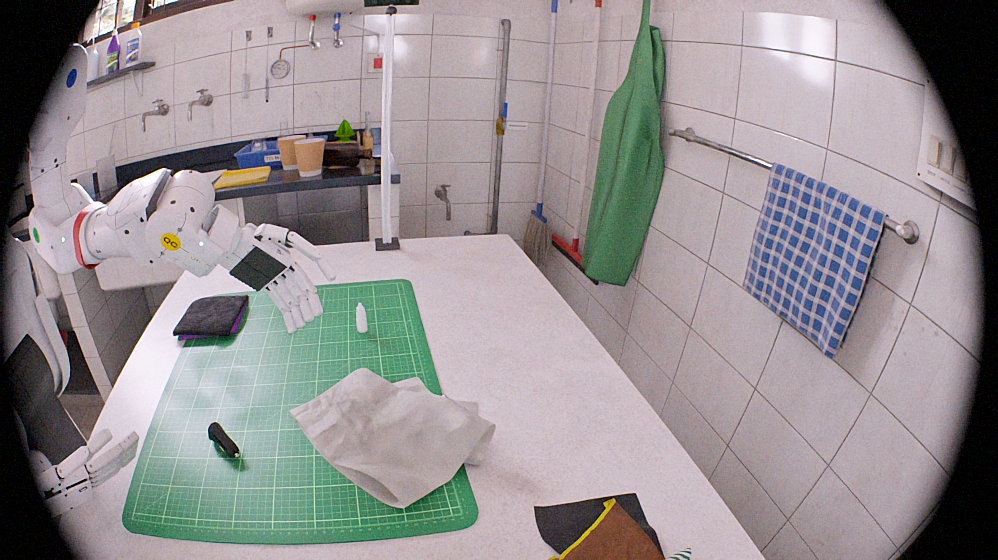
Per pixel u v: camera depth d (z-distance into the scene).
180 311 0.758
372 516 0.430
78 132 1.281
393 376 0.650
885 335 0.582
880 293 0.592
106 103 1.293
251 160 1.432
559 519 0.446
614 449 0.545
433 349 0.723
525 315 0.836
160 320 0.721
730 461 1.037
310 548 0.382
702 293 1.149
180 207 0.423
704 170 1.079
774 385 0.894
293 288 0.596
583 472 0.510
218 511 0.392
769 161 0.848
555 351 0.738
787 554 0.778
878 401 0.593
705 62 0.978
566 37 1.710
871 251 0.556
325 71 1.636
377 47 1.629
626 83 1.243
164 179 0.431
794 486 0.800
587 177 1.726
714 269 1.093
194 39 1.346
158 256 0.440
